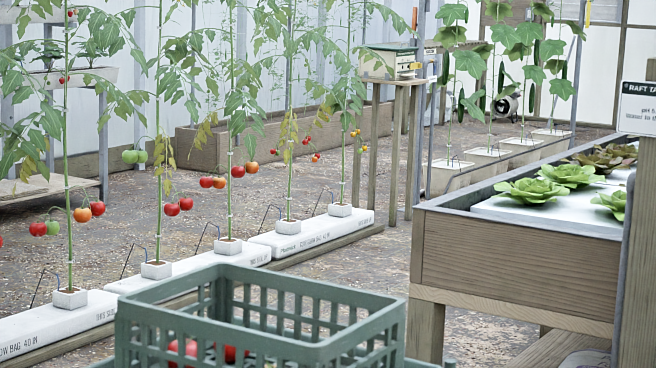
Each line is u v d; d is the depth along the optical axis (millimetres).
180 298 4674
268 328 2045
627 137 4622
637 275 2613
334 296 1881
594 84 10901
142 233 5926
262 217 6414
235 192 7092
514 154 8140
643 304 2616
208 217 6361
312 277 5207
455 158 8727
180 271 4771
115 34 3829
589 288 2809
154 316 1720
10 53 3934
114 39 3814
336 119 8964
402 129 9892
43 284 4930
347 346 1643
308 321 1920
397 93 6143
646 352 2630
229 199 5061
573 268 2824
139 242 5734
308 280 1906
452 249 3004
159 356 1729
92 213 4103
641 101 2538
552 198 3209
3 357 3848
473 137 9892
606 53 10787
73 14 6503
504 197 3257
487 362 4154
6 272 5095
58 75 6123
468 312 4761
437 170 7022
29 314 4118
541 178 3734
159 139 4481
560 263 2841
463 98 6996
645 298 2611
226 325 1651
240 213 6496
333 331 1898
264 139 8094
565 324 2859
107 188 6570
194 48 4681
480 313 4753
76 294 4195
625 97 2557
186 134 7772
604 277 2782
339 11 9193
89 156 7338
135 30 7531
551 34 11059
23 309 4569
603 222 3104
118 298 1763
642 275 2606
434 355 3115
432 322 3075
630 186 2619
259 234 6004
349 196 7104
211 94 7794
